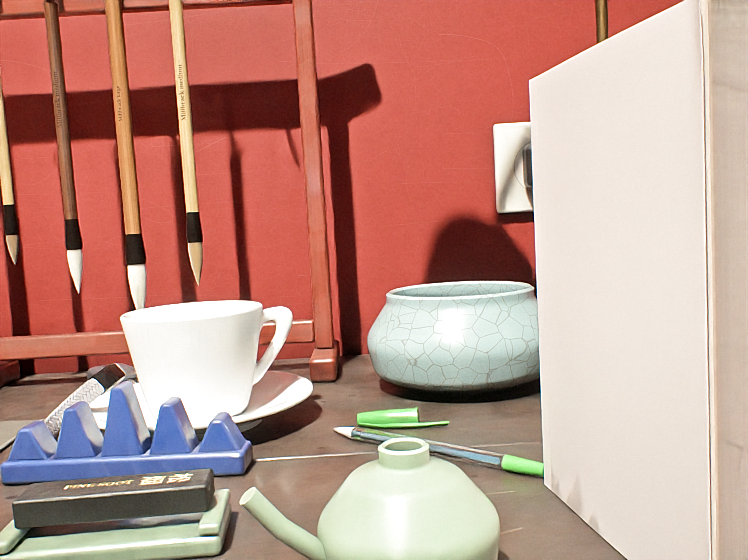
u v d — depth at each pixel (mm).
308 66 602
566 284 300
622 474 264
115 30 575
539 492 334
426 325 495
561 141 295
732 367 211
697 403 215
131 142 586
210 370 445
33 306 695
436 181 689
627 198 246
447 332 487
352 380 588
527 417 455
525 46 678
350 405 509
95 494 293
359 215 691
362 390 552
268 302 698
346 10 673
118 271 693
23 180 684
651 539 247
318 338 624
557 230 306
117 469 380
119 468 380
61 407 447
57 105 580
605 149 259
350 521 238
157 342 437
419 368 493
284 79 678
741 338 211
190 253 593
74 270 593
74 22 671
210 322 438
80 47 674
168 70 676
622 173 248
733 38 203
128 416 381
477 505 244
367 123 683
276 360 693
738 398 213
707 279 209
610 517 276
